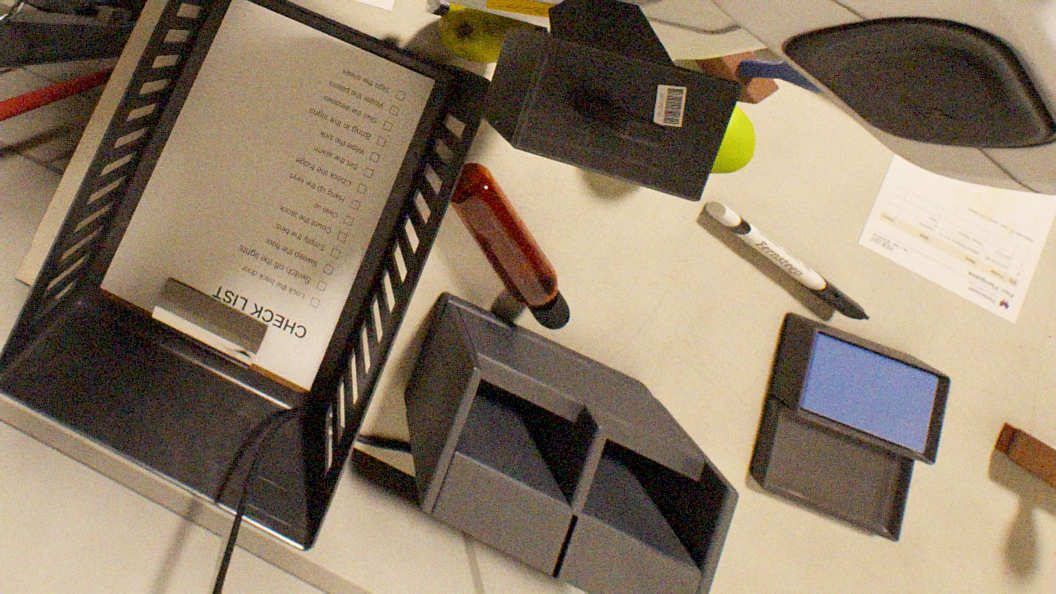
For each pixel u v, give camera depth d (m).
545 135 0.102
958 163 0.060
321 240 0.253
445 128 0.242
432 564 0.219
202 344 0.237
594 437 0.190
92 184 0.215
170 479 0.191
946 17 0.053
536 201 0.259
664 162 0.098
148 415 0.212
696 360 0.247
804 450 0.237
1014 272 0.246
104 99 0.275
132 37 0.279
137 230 0.257
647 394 0.233
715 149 0.096
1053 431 0.237
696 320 0.249
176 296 0.246
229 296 0.251
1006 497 0.234
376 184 0.256
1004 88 0.052
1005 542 0.232
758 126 0.260
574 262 0.255
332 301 0.249
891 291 0.248
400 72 0.262
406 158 0.261
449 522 0.187
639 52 0.103
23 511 0.176
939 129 0.060
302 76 0.264
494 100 0.125
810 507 0.230
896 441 0.227
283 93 0.263
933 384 0.229
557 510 0.187
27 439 0.200
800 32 0.069
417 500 0.248
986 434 0.238
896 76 0.062
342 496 0.233
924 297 0.247
